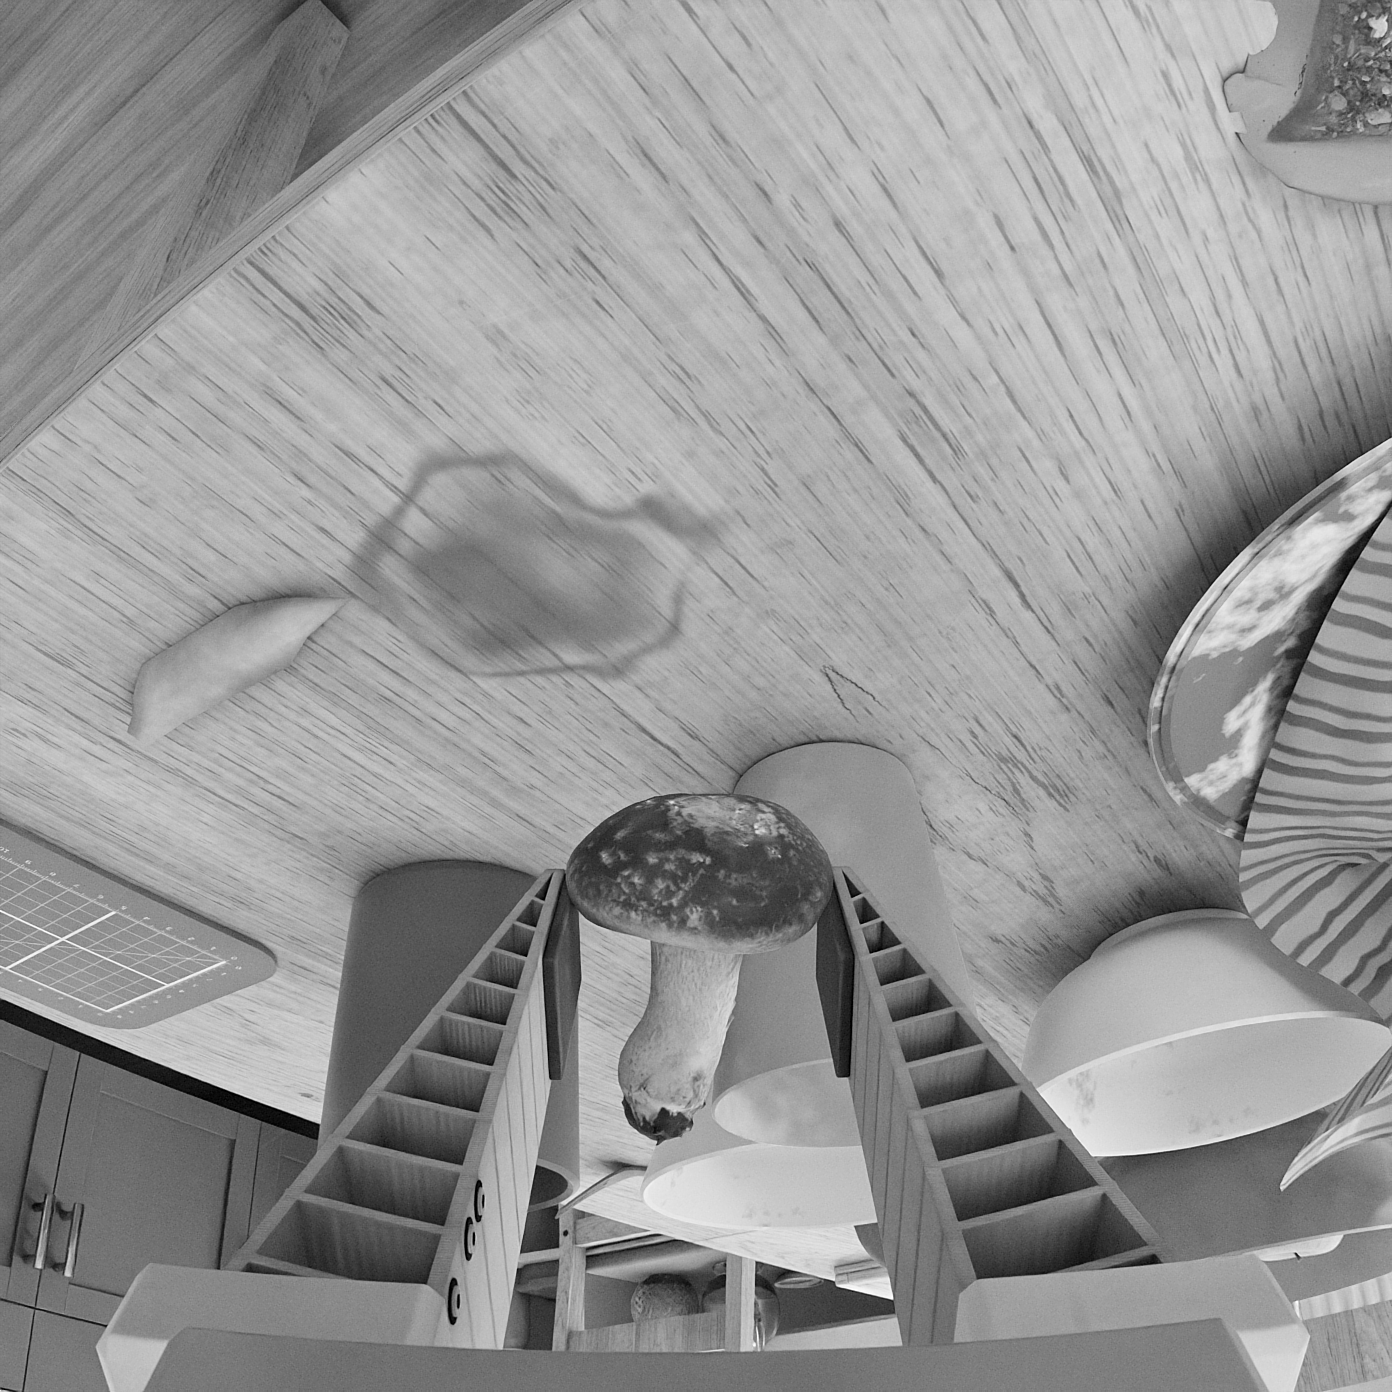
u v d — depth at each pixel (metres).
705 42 0.190
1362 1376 1.332
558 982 0.167
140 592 0.290
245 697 0.325
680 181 0.211
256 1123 2.518
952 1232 0.102
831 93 0.198
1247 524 0.285
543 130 0.202
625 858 0.176
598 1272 2.191
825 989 0.185
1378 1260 0.669
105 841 0.384
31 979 0.466
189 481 0.263
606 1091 0.578
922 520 0.282
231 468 0.260
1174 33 0.188
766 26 0.188
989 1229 0.104
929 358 0.245
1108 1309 0.085
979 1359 0.070
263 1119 2.898
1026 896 0.432
